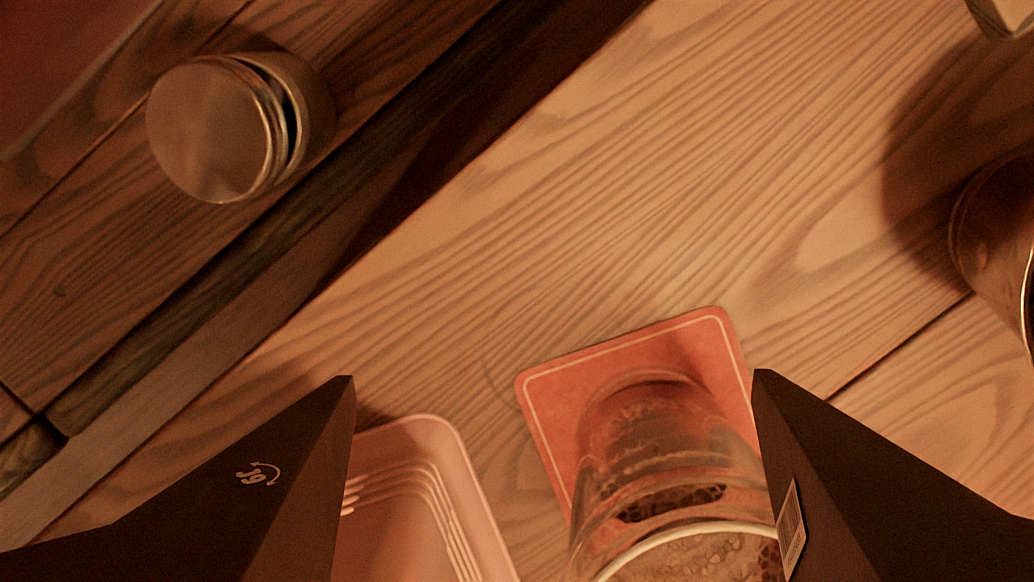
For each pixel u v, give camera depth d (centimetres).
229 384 39.6
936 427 39.7
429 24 64.8
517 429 40.0
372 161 67.2
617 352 38.9
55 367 71.5
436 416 39.7
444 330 38.9
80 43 59.6
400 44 65.2
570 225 37.7
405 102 66.2
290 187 67.9
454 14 64.6
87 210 68.4
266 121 54.3
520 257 38.1
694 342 38.8
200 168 56.7
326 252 115.3
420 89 66.0
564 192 37.4
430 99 66.1
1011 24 33.5
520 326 38.8
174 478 40.8
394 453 38.5
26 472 73.9
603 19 107.9
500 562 40.8
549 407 39.6
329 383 13.5
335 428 12.6
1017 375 39.1
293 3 64.6
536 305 38.6
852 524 9.4
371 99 66.1
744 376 39.1
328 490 12.2
